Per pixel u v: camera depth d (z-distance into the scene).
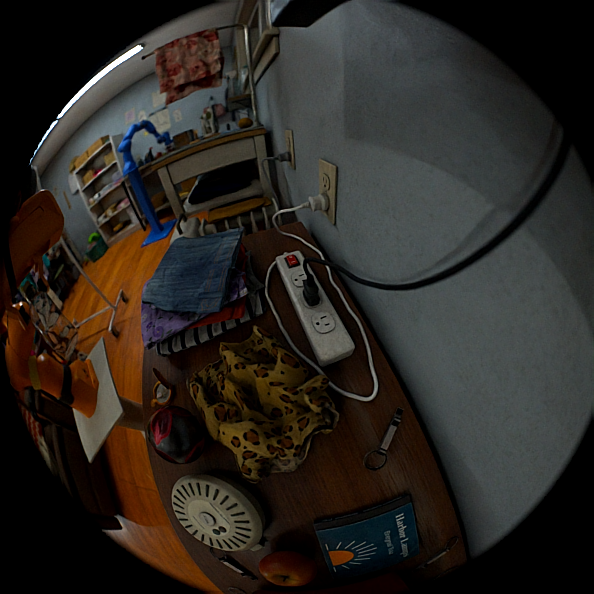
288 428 0.183
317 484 0.163
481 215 0.091
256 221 0.622
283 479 0.169
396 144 0.137
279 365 0.211
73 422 0.293
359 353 0.273
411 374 0.240
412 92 0.080
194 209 0.688
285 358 0.218
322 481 0.166
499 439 0.082
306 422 0.188
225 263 0.294
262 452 0.162
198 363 0.269
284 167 0.560
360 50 0.075
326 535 0.105
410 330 0.224
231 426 0.164
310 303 0.280
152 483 0.427
